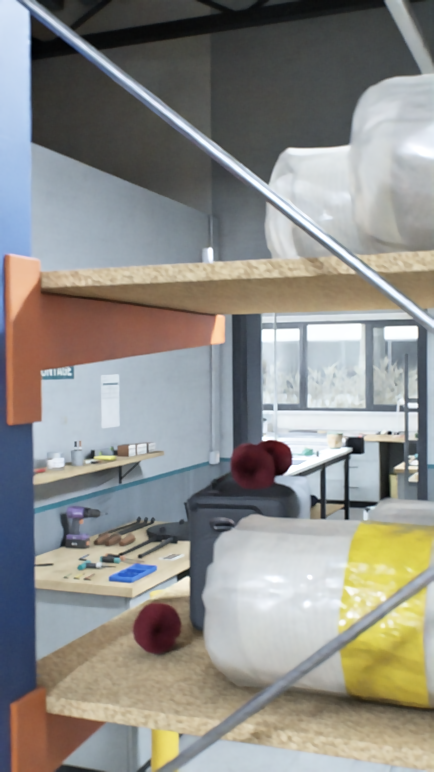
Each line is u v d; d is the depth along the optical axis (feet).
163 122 22.491
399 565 2.895
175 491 19.605
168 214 19.246
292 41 21.237
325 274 2.755
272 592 2.981
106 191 16.683
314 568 2.973
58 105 23.565
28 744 3.046
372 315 38.816
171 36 20.634
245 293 3.422
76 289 3.184
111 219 16.866
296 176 3.663
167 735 11.871
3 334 2.942
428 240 2.876
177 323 4.361
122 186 17.276
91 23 23.153
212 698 3.125
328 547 3.027
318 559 3.002
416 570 2.865
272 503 3.836
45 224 14.754
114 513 16.992
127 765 12.481
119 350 3.803
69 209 15.457
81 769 12.786
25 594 3.063
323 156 3.713
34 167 14.449
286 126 21.342
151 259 18.472
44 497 14.738
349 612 2.857
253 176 2.483
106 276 3.027
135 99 22.755
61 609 12.802
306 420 40.096
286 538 3.099
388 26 20.416
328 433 33.344
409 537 2.994
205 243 21.190
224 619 3.033
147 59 22.607
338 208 3.578
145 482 18.226
